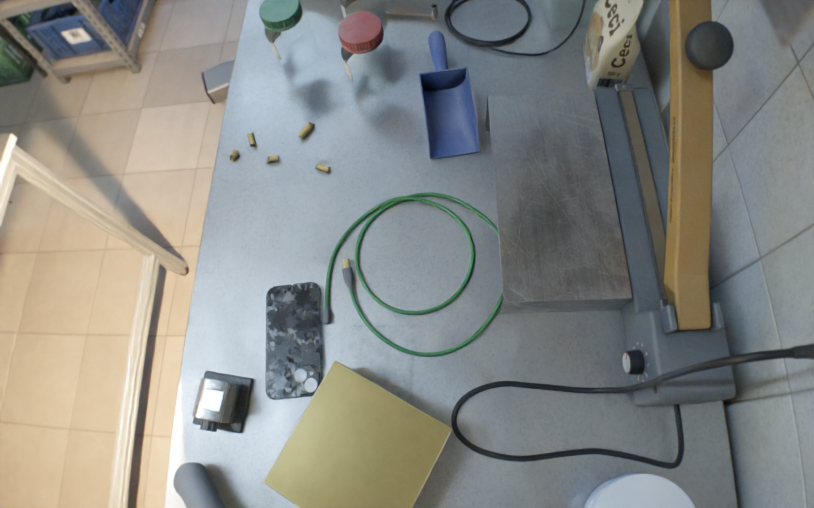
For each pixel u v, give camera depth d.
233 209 0.701
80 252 1.747
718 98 0.564
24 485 1.436
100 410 1.513
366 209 0.680
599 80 0.690
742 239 0.530
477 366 0.584
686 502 0.447
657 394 0.476
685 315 0.477
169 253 1.549
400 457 0.499
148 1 2.112
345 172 0.706
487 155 0.693
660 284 0.540
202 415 0.544
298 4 0.700
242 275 0.660
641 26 0.778
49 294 1.694
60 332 1.632
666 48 0.695
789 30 0.135
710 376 0.467
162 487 1.405
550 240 0.572
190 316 0.645
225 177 0.724
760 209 0.493
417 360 0.594
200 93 1.976
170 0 2.235
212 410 0.538
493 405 0.566
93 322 1.634
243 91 0.784
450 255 0.641
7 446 1.491
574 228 0.575
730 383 0.462
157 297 1.645
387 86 0.758
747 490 0.508
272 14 0.698
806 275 0.421
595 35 0.677
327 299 0.627
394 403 0.520
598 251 0.562
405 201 0.678
